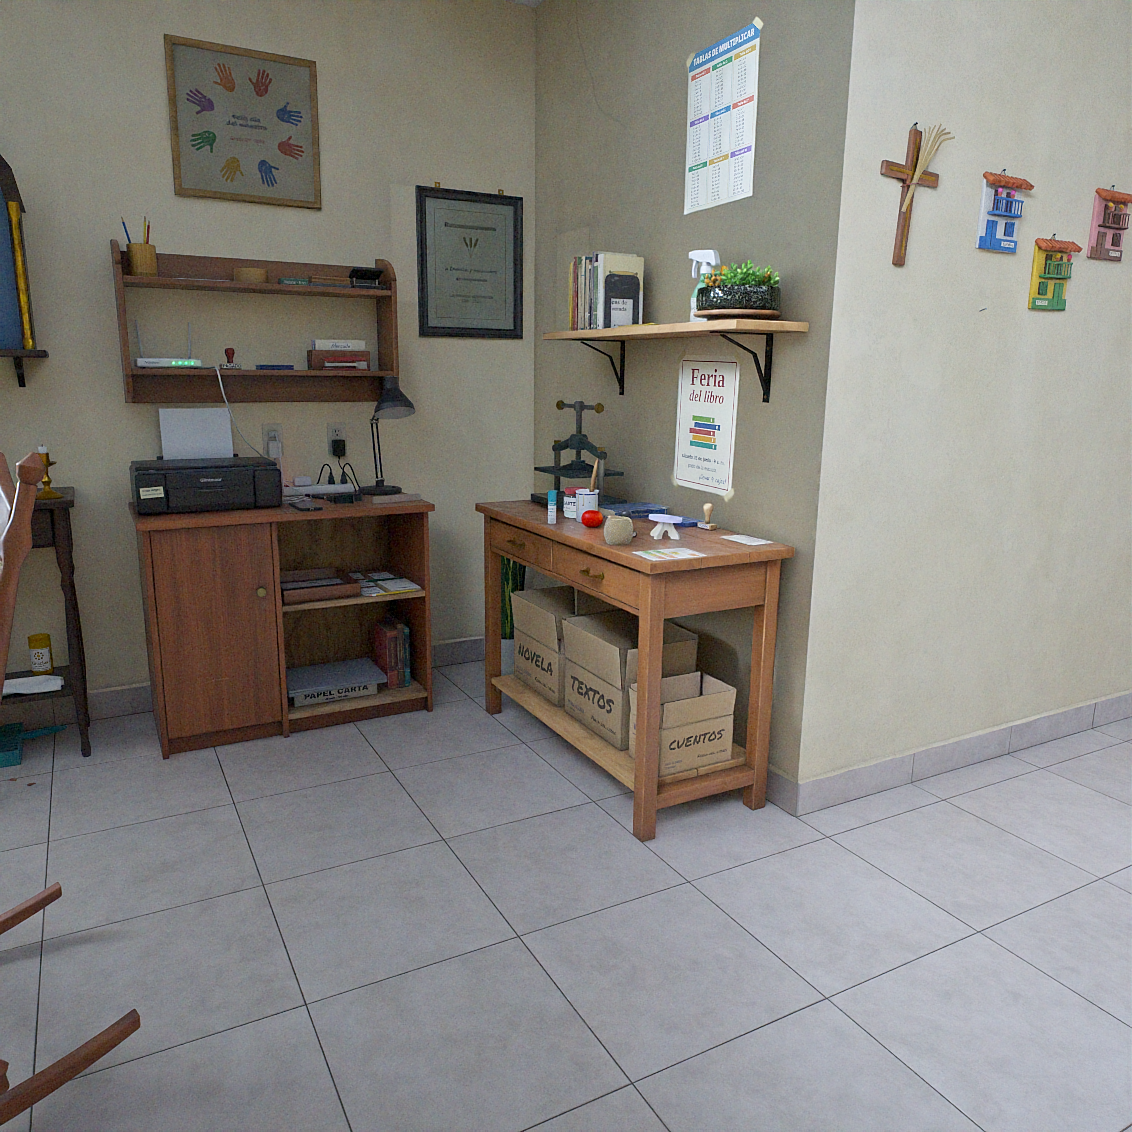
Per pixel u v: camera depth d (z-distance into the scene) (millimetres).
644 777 2200
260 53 2811
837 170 2048
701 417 2581
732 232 2390
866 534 2302
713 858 2172
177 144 2755
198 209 2834
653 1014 1641
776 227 2241
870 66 2013
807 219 2145
